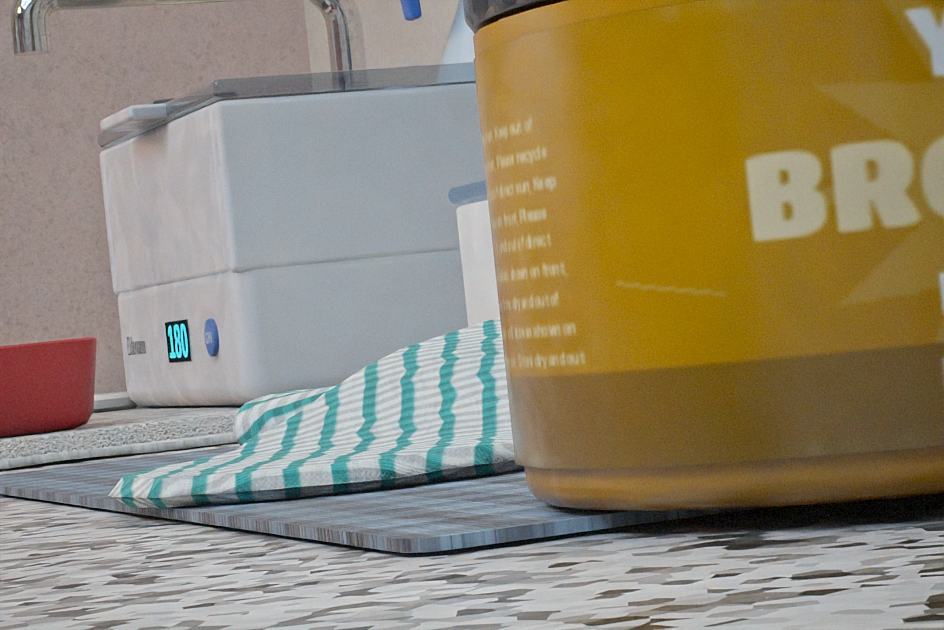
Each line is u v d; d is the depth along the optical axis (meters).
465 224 1.002
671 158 0.307
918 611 0.224
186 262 1.141
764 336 0.303
